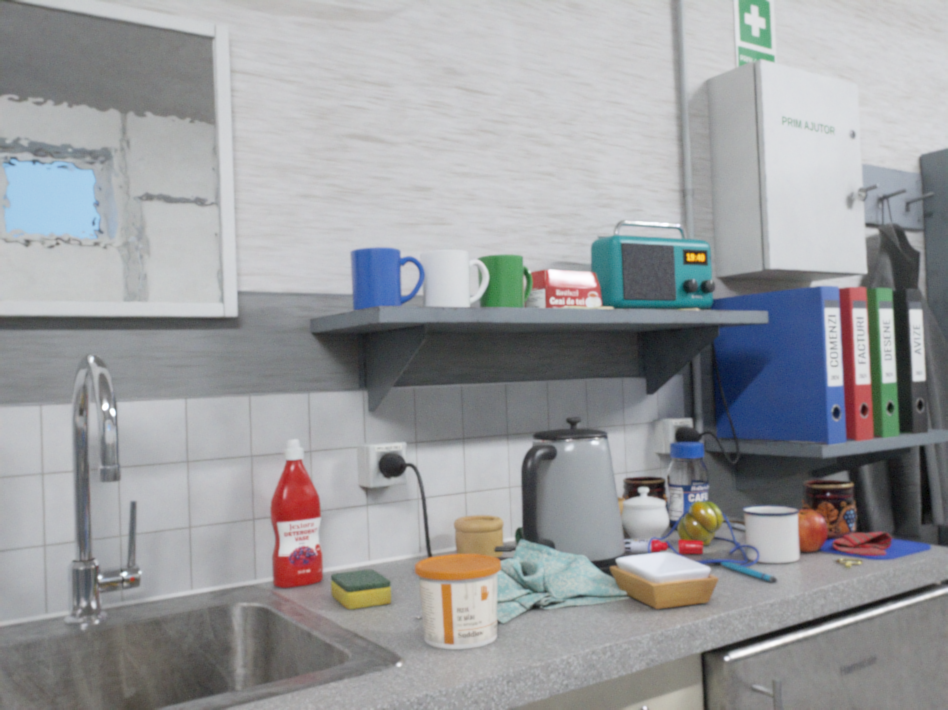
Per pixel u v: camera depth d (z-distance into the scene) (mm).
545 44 1765
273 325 1426
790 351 1815
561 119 1780
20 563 1204
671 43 1966
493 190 1680
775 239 1903
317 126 1483
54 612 1225
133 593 1284
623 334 1850
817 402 1764
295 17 1469
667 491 1892
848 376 1810
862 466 2246
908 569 1341
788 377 1820
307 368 1456
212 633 1229
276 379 1425
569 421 1382
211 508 1351
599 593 1202
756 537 1391
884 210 2374
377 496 1509
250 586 1349
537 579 1193
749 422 1906
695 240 1766
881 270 2292
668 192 1942
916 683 1341
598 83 1840
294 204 1455
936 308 2475
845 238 2044
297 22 1471
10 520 1200
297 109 1464
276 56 1448
